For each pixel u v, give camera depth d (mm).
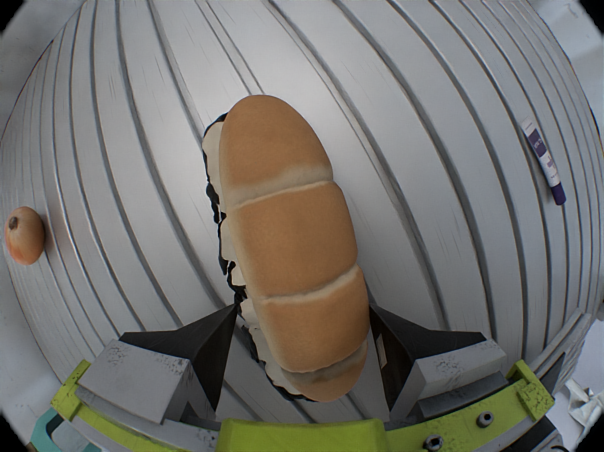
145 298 177
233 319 118
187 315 176
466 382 55
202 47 151
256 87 165
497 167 153
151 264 173
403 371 70
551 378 118
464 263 158
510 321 161
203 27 148
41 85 162
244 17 146
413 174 154
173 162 163
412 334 83
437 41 138
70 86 165
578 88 113
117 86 158
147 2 146
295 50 148
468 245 156
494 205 151
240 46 150
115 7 146
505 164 147
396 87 147
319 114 153
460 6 128
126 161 165
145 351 63
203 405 65
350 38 144
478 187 151
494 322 164
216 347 89
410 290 163
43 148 172
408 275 162
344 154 155
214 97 156
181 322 187
